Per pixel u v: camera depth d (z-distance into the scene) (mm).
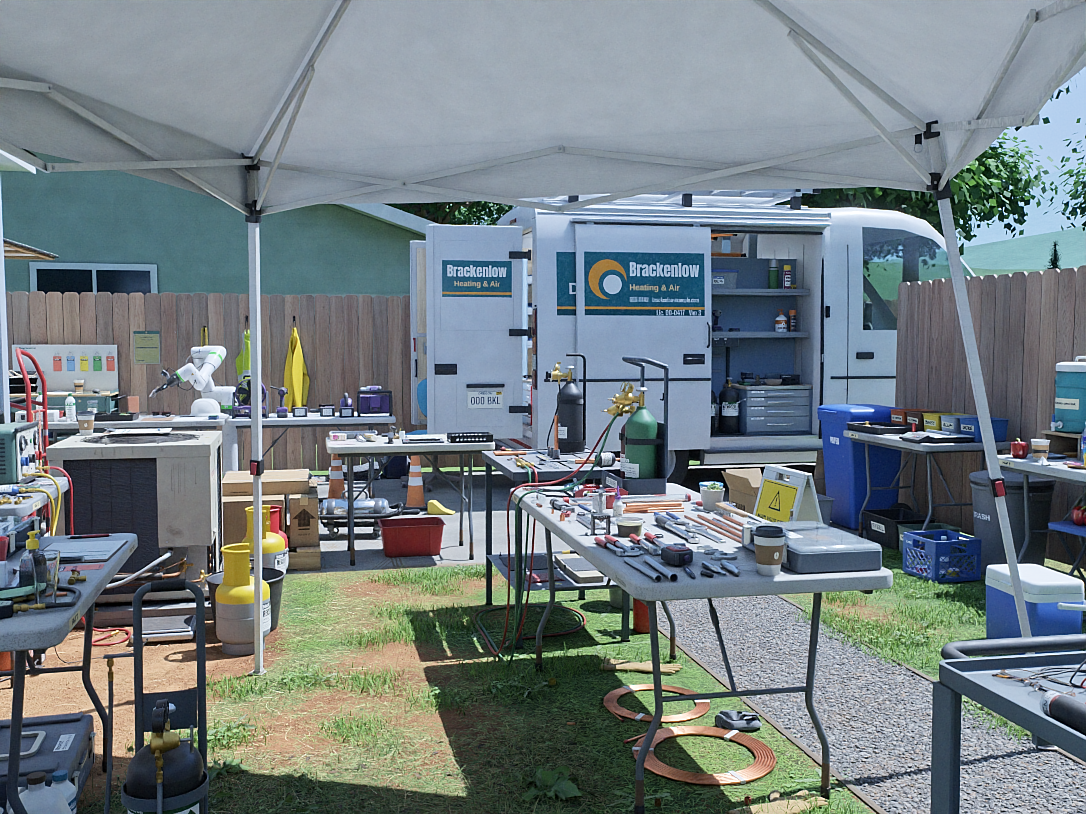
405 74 3339
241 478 6529
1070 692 1600
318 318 10430
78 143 2925
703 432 8849
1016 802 3207
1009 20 2303
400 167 3769
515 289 8711
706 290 8787
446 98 3425
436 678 4315
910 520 6853
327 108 3588
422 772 3395
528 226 8855
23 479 4559
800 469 10980
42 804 2641
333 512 7209
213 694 4070
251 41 3027
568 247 8601
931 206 17092
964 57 2641
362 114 3585
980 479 6116
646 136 3525
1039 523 6027
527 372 10214
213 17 2781
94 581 2843
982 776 3397
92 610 3366
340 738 3655
